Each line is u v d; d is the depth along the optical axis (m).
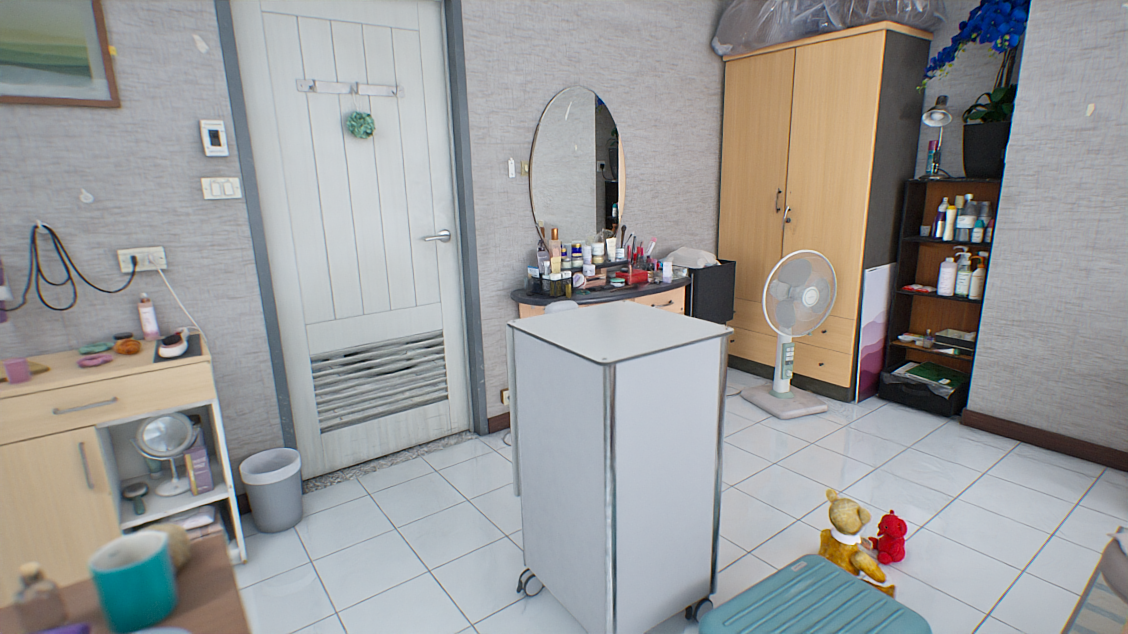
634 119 3.107
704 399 1.478
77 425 1.608
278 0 2.105
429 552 2.007
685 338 1.407
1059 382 2.538
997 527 2.062
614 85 2.984
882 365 3.263
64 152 1.766
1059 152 2.409
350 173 2.369
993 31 2.493
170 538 0.809
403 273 2.583
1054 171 2.432
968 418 2.838
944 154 3.026
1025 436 2.660
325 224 2.347
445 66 2.506
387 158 2.448
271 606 1.773
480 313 2.744
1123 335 2.344
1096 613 1.658
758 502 2.253
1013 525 2.071
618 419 1.321
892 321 3.150
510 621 1.690
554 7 2.691
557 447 1.508
